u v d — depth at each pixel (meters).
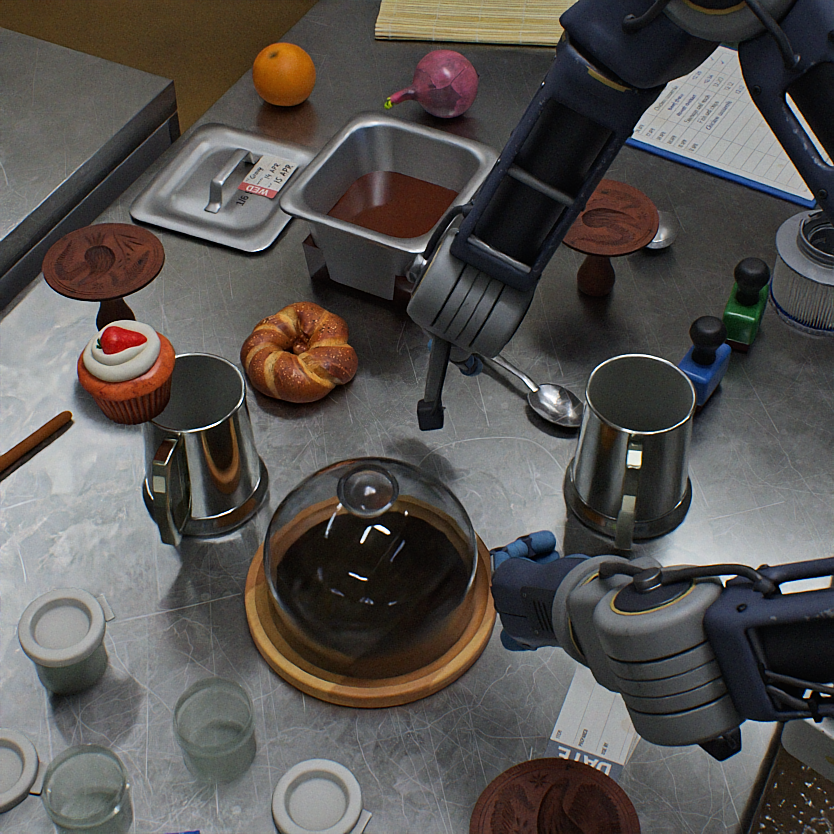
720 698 0.763
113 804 1.075
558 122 0.945
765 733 1.105
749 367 1.375
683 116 1.646
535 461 1.298
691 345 1.397
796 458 1.295
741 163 1.584
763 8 0.806
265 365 1.347
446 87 1.613
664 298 1.444
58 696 1.140
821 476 1.280
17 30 3.350
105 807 1.074
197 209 1.549
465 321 1.032
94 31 3.341
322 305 1.447
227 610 1.193
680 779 1.080
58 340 1.420
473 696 1.132
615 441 1.177
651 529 1.230
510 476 1.287
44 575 1.222
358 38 1.780
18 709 1.133
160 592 1.207
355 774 1.088
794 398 1.346
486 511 1.260
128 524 1.258
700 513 1.254
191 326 1.429
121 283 1.345
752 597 0.749
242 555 1.232
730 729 0.765
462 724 1.115
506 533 1.243
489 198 0.979
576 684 1.132
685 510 1.246
